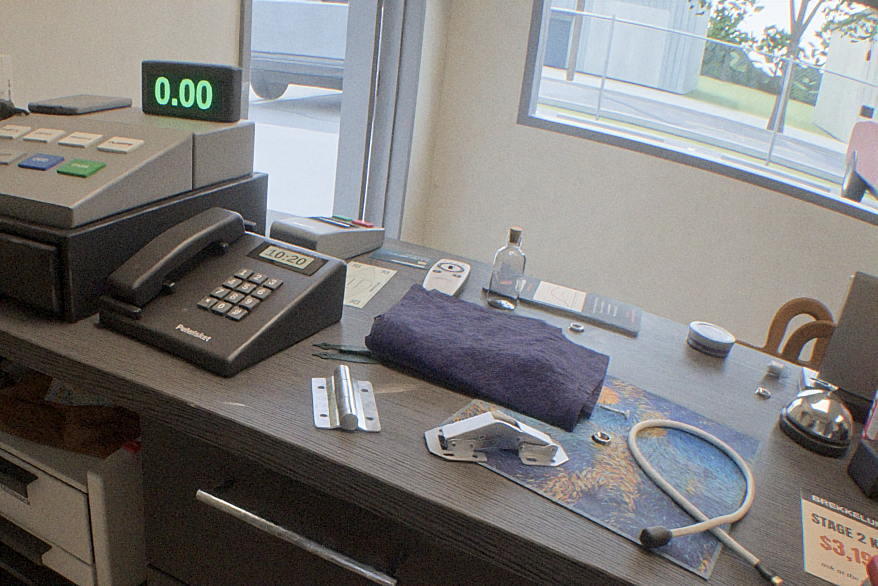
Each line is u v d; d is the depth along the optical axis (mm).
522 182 2496
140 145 848
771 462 612
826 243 1922
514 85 2343
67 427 1097
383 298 889
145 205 847
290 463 624
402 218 2567
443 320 762
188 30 1363
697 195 2134
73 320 798
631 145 2197
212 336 722
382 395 686
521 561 527
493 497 558
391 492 574
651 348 813
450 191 2681
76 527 1034
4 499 1127
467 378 687
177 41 1351
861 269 1878
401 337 721
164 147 836
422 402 677
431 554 610
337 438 622
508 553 531
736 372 775
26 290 804
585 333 836
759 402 714
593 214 2390
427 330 733
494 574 580
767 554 501
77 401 1140
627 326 851
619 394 706
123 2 1201
